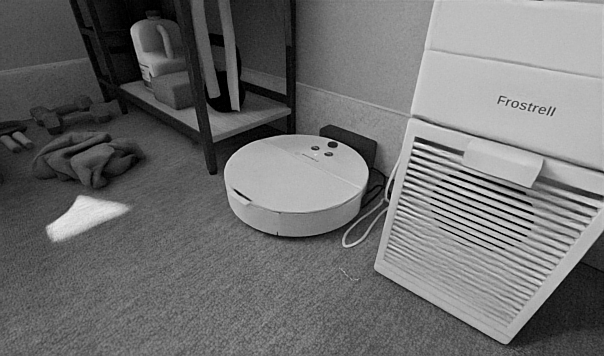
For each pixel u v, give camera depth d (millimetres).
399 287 510
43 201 678
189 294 488
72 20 1074
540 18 244
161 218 642
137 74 1162
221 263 545
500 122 299
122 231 605
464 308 435
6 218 624
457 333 442
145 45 938
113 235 594
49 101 1109
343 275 530
